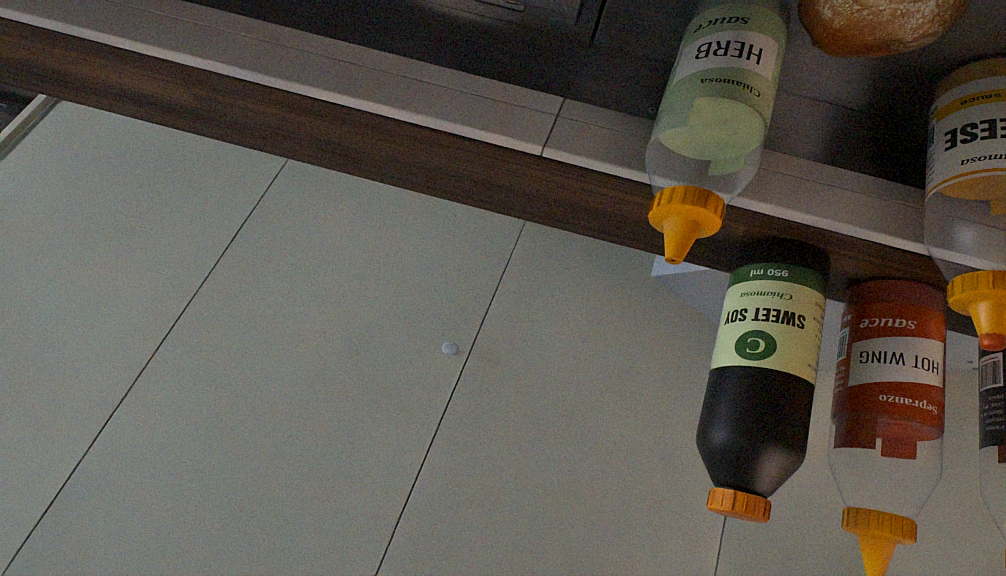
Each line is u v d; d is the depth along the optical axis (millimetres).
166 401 1257
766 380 441
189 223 1445
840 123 535
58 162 1484
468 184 551
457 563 1175
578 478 1269
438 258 1468
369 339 1360
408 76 491
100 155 1505
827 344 1131
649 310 1461
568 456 1287
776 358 448
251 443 1236
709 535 1244
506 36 543
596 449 1300
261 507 1185
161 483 1187
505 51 535
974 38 454
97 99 579
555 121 486
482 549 1190
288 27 522
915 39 409
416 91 484
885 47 432
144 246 1407
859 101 535
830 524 1277
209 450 1222
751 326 468
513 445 1286
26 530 1129
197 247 1419
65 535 1131
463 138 487
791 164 488
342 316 1378
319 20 530
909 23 395
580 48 546
